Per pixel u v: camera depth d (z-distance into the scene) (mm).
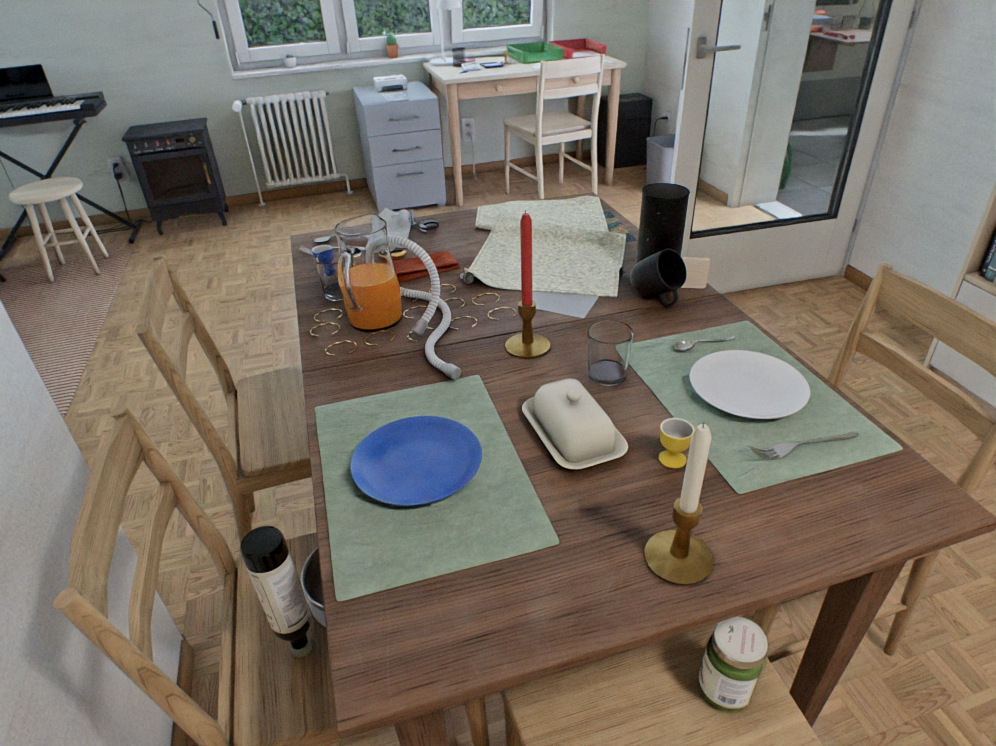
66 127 3648
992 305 2051
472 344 1284
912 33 2464
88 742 1003
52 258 3586
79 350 2750
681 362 1202
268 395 1661
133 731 1171
